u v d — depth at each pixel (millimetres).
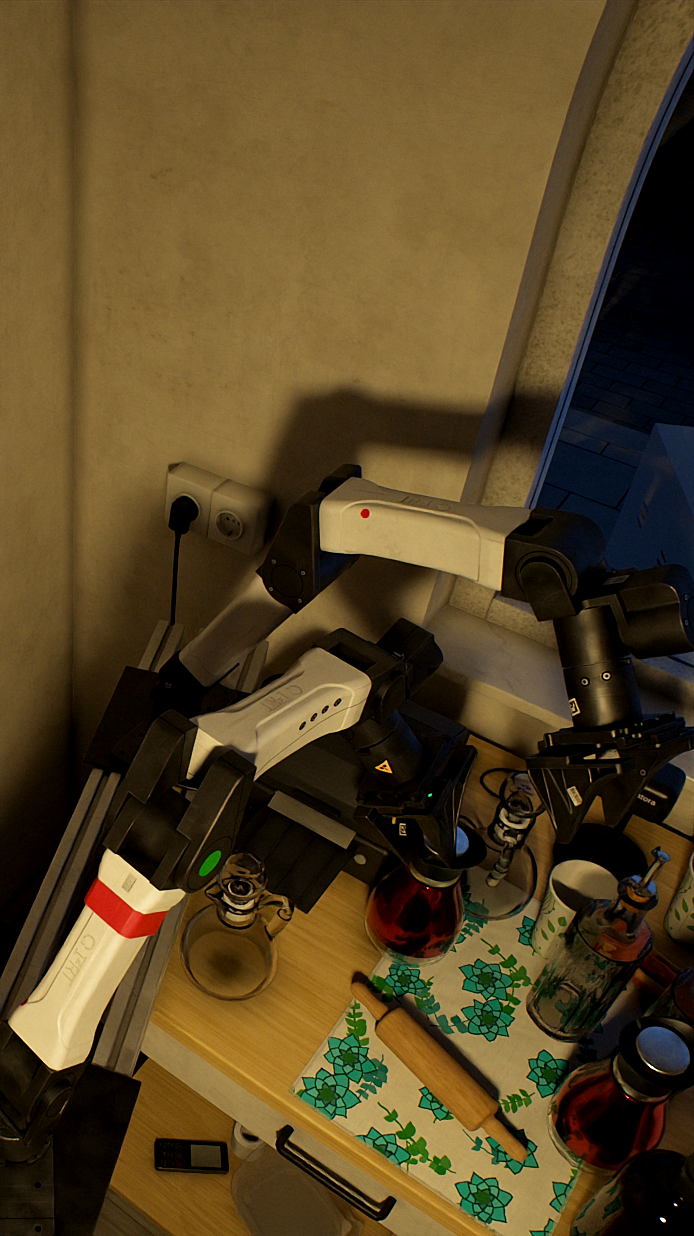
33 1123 925
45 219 1367
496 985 1158
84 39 1244
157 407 1500
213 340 1374
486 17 954
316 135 1127
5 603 1710
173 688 1291
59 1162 1001
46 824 2229
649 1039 904
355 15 1027
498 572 897
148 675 1475
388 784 1043
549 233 1080
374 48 1033
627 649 854
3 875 2177
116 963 890
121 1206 1874
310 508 989
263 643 1520
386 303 1187
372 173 1111
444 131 1035
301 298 1256
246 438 1427
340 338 1251
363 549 995
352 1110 1068
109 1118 1029
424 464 1271
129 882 864
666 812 1002
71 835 1287
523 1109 1055
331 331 1254
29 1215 958
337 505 986
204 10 1126
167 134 1247
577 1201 986
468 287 1113
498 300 1099
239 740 837
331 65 1071
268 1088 1091
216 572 1604
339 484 1025
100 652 1911
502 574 896
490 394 1167
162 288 1381
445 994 1154
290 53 1092
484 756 1399
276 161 1176
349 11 1028
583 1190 993
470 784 1366
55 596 1825
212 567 1604
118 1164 1731
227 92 1166
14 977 1152
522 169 1007
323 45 1065
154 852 852
